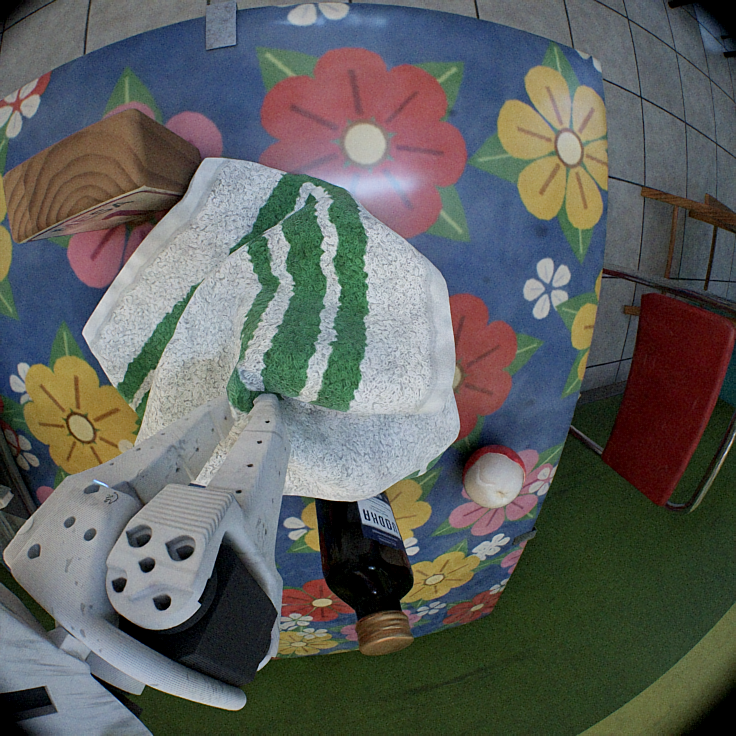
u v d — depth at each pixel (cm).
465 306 22.0
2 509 19.5
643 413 44.1
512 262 21.2
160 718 33.9
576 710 31.8
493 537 35.2
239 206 14.6
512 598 58.5
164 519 5.2
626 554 60.1
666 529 62.0
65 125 12.2
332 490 17.8
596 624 47.0
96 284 17.0
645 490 43.5
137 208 12.4
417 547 32.9
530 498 33.2
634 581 52.7
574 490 83.7
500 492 23.7
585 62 15.1
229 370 16.8
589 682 36.1
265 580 7.2
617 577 55.4
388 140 16.8
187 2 50.0
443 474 28.5
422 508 30.0
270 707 40.4
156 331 18.3
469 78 15.5
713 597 38.8
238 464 8.4
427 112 16.3
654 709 24.5
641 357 43.0
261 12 12.0
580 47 68.4
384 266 14.9
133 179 8.6
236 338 13.2
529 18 63.6
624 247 104.6
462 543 34.4
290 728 36.7
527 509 34.1
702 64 66.6
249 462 8.4
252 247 13.6
